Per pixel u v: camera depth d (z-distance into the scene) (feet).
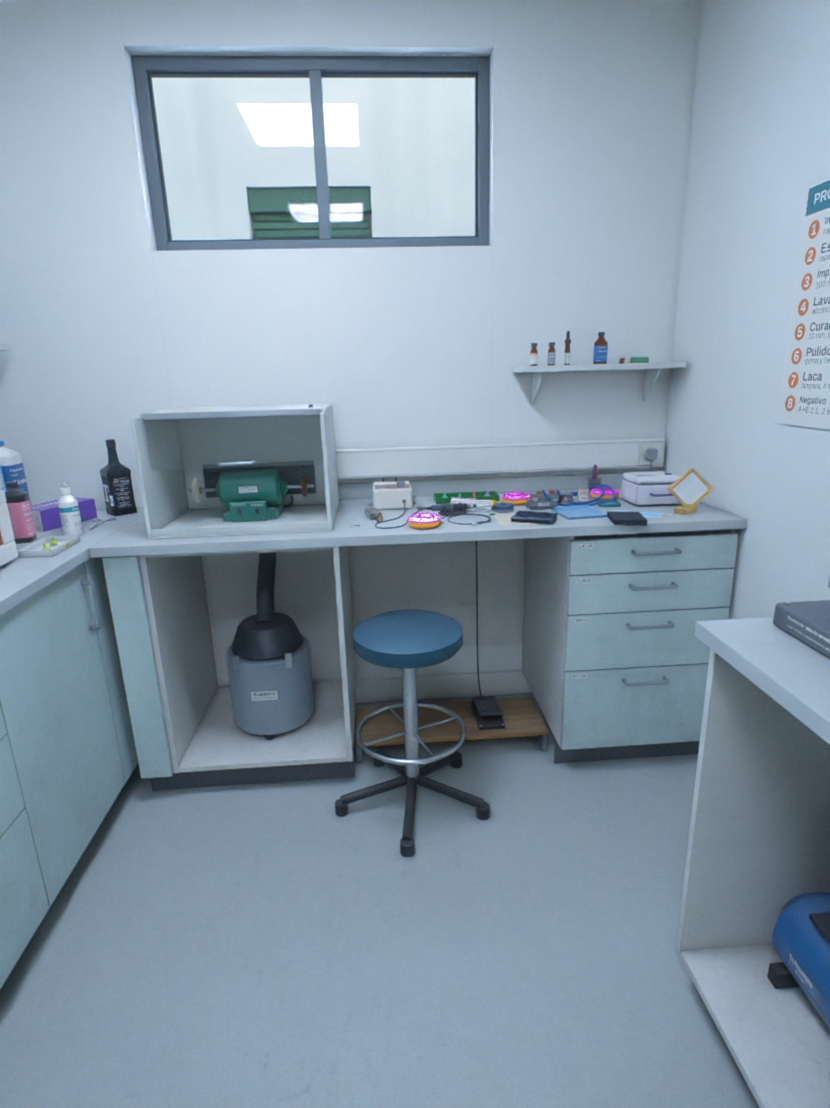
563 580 6.668
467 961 4.915
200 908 5.479
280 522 6.688
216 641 8.424
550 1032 4.370
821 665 3.241
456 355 7.651
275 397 7.637
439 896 5.535
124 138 6.772
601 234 7.384
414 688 6.376
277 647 7.129
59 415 7.517
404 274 7.353
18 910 4.686
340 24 6.624
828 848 4.359
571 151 7.116
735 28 6.212
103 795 6.157
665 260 7.516
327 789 7.015
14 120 6.655
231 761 6.922
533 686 8.247
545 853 5.994
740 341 6.370
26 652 4.946
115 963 4.982
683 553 6.481
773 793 4.192
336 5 6.575
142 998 4.693
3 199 6.850
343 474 7.796
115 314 7.251
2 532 5.359
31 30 6.449
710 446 7.032
